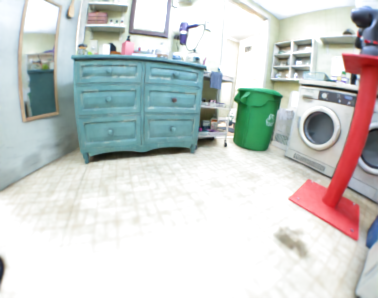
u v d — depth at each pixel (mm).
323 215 623
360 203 693
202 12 1285
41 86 747
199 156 1375
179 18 1233
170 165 1153
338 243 442
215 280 379
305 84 1245
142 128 1127
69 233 457
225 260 451
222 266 428
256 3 1448
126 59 881
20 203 503
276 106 1482
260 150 1667
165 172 1042
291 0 1142
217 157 1387
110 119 993
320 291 276
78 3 761
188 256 464
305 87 1220
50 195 629
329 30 1090
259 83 2066
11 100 542
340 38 943
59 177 804
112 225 552
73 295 255
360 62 410
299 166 1324
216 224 623
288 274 369
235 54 3128
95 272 348
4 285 160
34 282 232
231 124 3218
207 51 1509
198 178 1001
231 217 667
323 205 706
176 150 1477
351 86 781
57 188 698
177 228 588
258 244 512
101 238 479
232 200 794
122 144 1101
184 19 1256
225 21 1411
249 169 1188
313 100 1170
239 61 3175
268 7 1467
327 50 1218
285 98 2006
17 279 207
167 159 1255
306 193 840
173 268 415
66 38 822
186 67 1079
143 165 1113
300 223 604
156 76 1021
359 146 524
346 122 899
